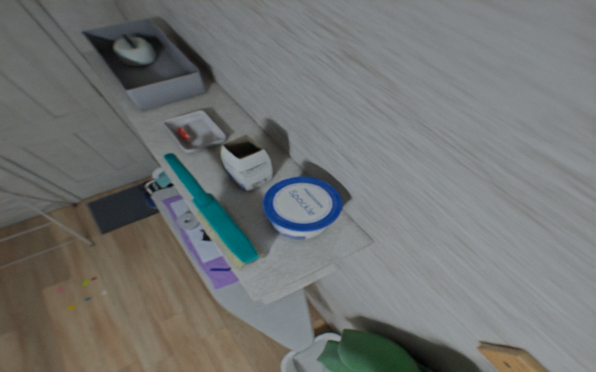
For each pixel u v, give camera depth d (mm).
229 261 486
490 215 263
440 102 236
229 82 651
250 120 661
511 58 178
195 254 1321
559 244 226
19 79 1434
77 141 1884
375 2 232
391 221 421
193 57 775
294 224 429
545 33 160
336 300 1194
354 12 254
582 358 280
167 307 1986
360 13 249
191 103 686
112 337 1883
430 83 233
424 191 320
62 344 1859
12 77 1417
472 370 500
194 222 1365
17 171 1867
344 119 364
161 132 635
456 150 251
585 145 174
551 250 234
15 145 1720
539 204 219
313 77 365
